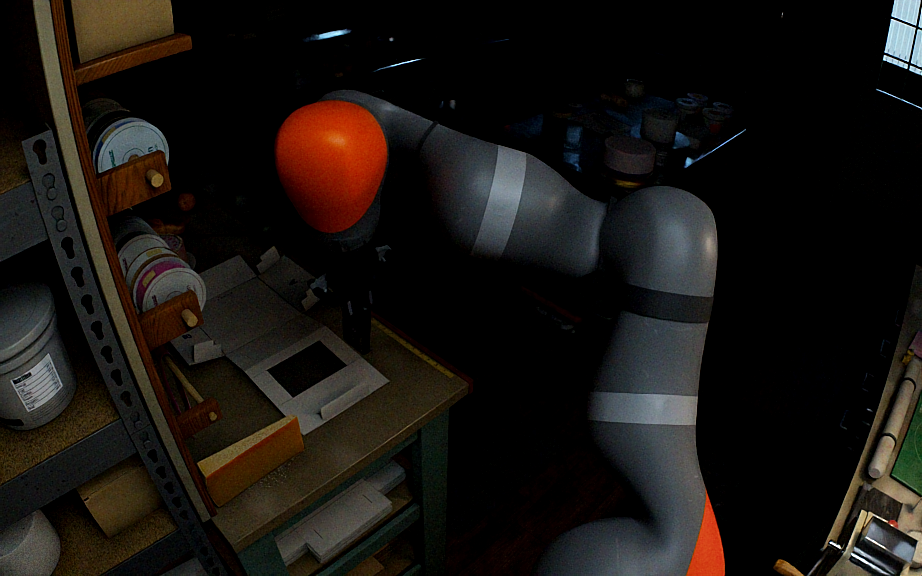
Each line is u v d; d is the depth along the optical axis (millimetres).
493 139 2481
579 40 3761
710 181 4290
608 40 3831
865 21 3210
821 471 2147
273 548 1132
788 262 3453
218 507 1050
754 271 3359
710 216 650
